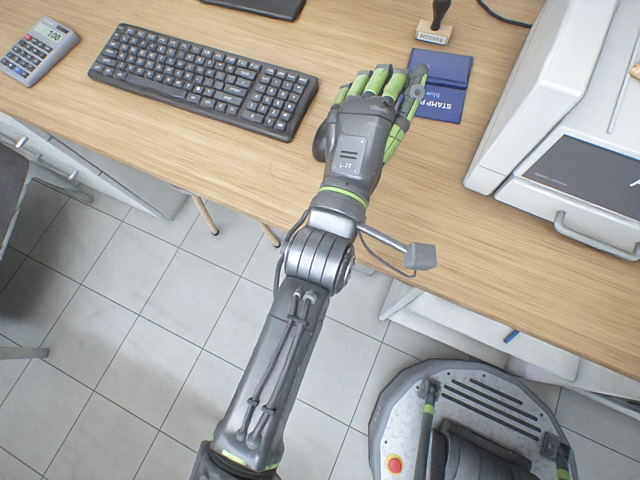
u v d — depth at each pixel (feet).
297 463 3.434
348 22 2.024
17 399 3.842
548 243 1.517
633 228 1.285
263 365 0.945
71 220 4.523
